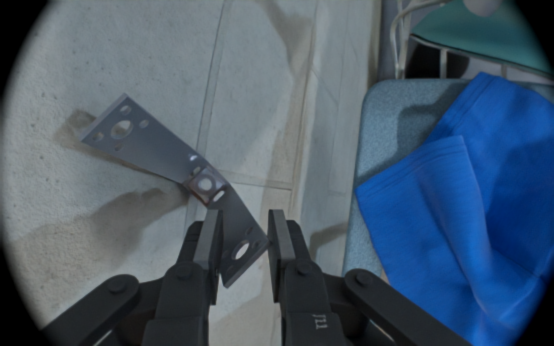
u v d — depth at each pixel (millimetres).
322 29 442
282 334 79
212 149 220
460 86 246
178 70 179
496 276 183
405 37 293
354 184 287
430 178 223
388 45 1140
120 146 109
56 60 108
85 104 125
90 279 134
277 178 339
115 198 147
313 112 438
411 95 267
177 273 73
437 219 234
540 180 194
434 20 244
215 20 206
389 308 68
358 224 277
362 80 830
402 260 245
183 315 61
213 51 209
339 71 565
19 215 100
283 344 75
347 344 79
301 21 359
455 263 226
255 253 97
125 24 138
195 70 194
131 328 66
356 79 741
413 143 262
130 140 109
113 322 59
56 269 117
